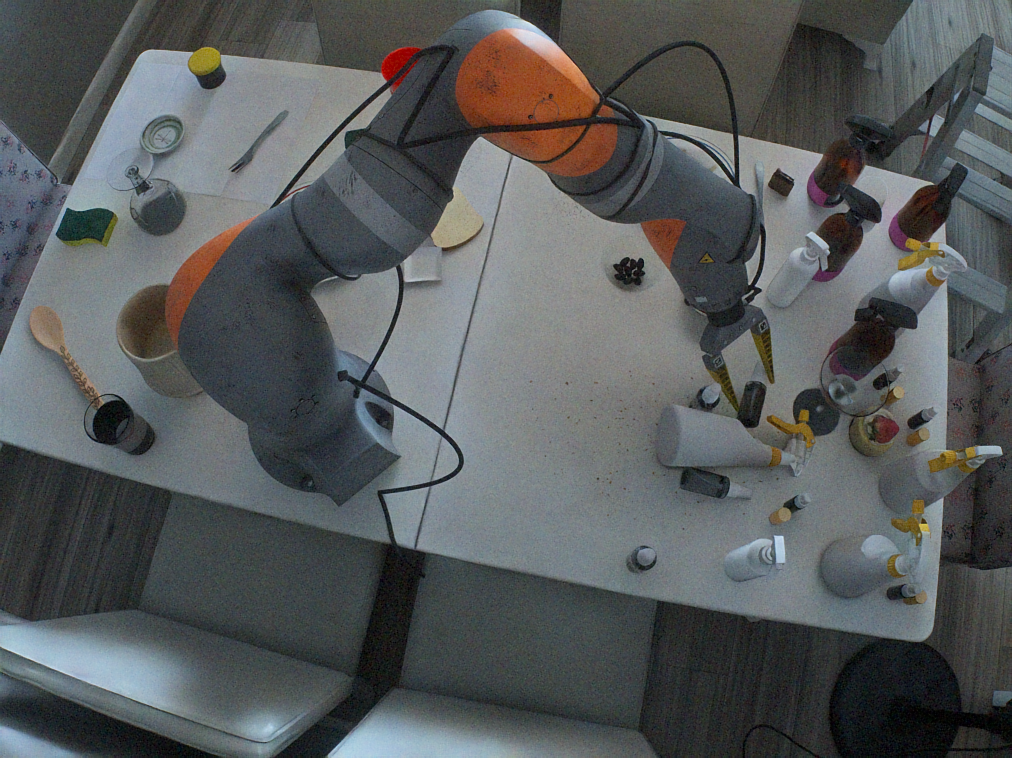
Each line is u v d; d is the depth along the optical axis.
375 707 1.232
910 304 1.189
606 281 1.341
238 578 1.460
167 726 0.912
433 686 1.405
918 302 1.181
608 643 1.428
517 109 0.759
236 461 1.238
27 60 2.001
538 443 1.249
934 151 1.649
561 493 1.223
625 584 1.177
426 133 0.837
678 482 1.228
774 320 1.318
